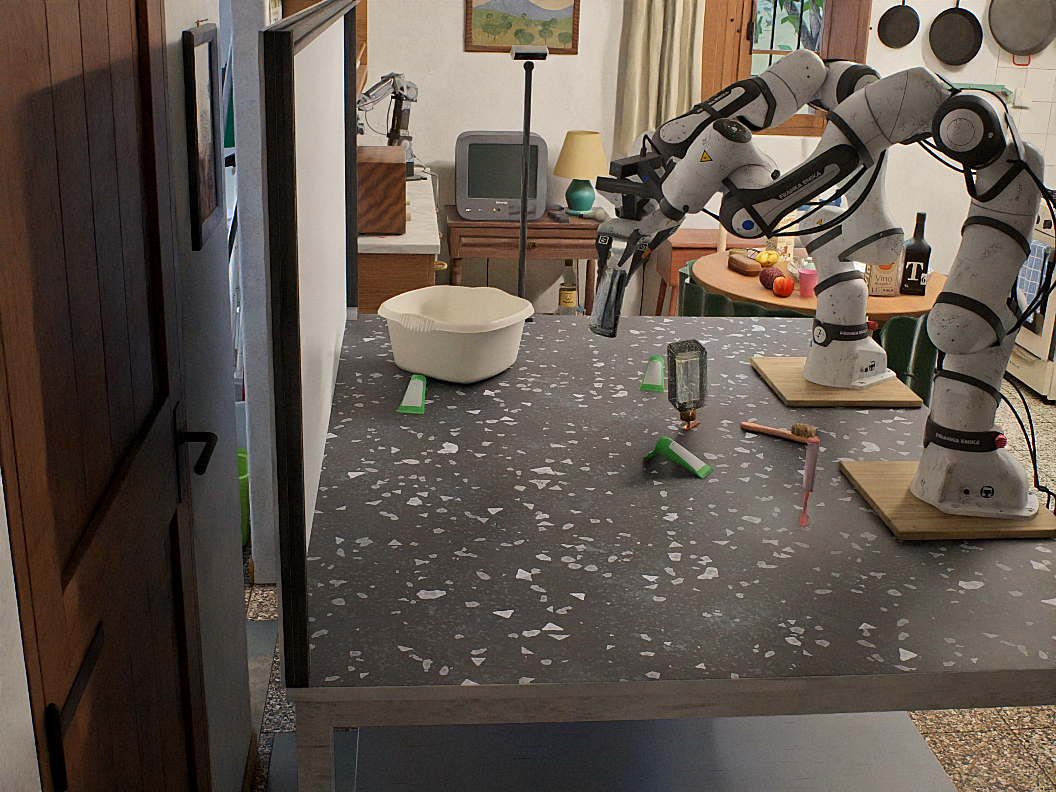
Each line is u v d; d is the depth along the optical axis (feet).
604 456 7.760
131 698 5.263
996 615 5.969
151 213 5.640
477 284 19.289
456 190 17.423
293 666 5.149
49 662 3.861
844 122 6.723
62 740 3.856
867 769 8.078
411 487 7.201
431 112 18.347
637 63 17.945
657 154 7.700
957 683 5.490
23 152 3.740
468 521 6.792
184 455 6.343
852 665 5.498
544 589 6.083
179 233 6.184
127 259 5.209
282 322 4.674
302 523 4.933
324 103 7.561
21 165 3.722
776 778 7.963
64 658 4.037
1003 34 18.638
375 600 5.917
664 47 18.018
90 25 4.536
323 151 7.503
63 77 4.179
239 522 8.513
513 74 18.277
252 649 10.684
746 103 8.040
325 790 5.405
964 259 6.676
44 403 3.984
